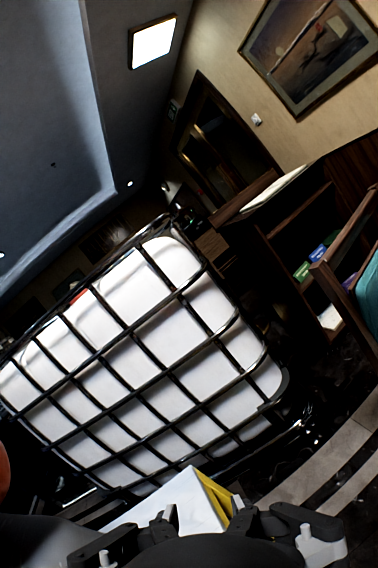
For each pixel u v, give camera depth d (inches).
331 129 51.09
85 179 143.67
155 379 34.87
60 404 36.62
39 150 84.48
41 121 70.54
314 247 59.34
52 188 121.45
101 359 34.70
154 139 137.34
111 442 38.09
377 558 15.66
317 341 57.62
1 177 79.66
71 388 35.86
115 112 83.46
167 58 69.72
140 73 69.60
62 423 36.95
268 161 79.43
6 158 72.99
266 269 54.21
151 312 33.13
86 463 38.80
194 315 34.01
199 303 35.02
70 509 56.79
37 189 109.96
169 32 54.63
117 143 109.84
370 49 29.22
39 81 54.00
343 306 19.58
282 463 37.48
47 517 9.89
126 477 39.86
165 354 35.72
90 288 32.64
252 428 39.29
